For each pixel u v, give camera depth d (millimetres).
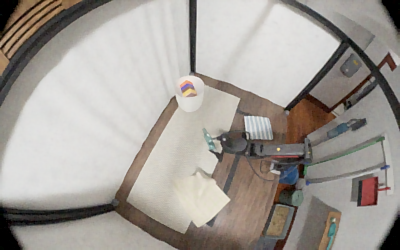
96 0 146
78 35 183
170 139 832
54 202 194
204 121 903
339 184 687
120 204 607
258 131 872
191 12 603
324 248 355
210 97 1003
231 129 884
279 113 970
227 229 580
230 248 515
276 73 772
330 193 755
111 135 485
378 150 321
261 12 474
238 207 646
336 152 906
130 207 608
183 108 859
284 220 1171
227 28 654
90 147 378
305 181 1199
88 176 386
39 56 100
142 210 609
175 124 884
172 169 743
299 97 773
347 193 532
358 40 616
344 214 440
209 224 596
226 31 676
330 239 371
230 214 626
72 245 138
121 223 494
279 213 1229
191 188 683
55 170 217
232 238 549
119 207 596
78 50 206
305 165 1340
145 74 569
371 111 469
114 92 427
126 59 408
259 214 618
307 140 386
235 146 505
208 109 950
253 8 475
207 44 826
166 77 782
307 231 749
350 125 727
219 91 1037
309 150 405
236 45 744
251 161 782
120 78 427
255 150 507
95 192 443
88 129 352
